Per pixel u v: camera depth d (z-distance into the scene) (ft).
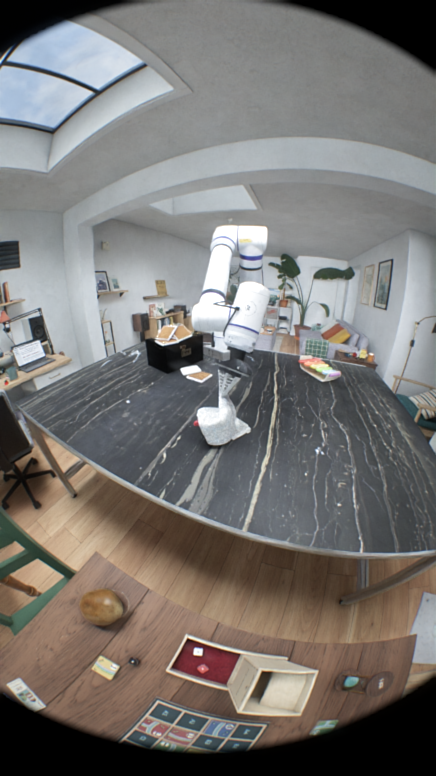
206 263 17.060
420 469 1.353
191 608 1.946
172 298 13.498
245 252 3.067
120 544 2.916
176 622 0.735
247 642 0.584
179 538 3.159
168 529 3.324
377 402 2.627
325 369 3.376
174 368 3.718
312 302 15.066
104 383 3.281
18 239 4.247
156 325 10.760
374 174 1.949
